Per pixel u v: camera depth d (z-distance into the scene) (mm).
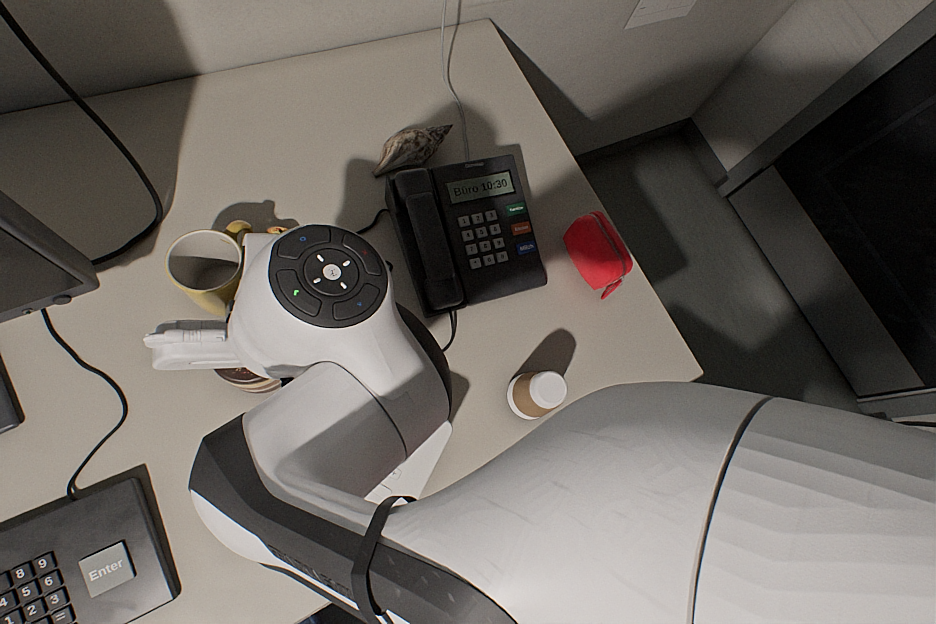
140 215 628
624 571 145
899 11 1233
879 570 110
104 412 552
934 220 1348
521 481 177
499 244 703
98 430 545
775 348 1741
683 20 1220
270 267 270
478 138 797
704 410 162
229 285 540
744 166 1764
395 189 672
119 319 585
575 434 180
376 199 718
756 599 121
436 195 675
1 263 406
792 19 1449
